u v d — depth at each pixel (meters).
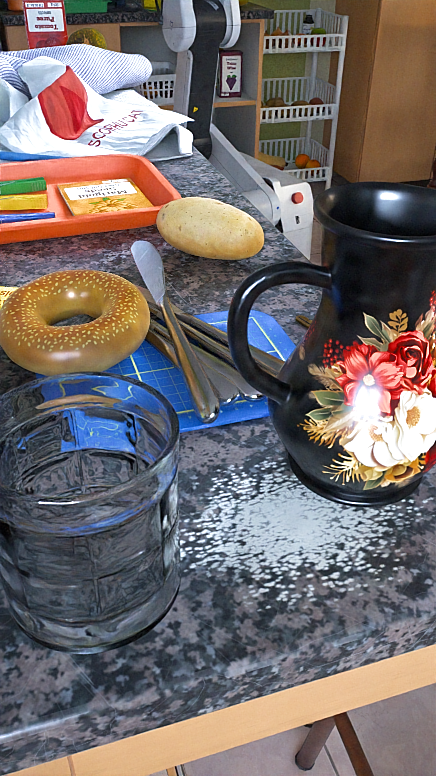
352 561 0.330
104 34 2.441
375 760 1.138
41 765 0.339
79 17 2.353
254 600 0.311
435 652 0.335
